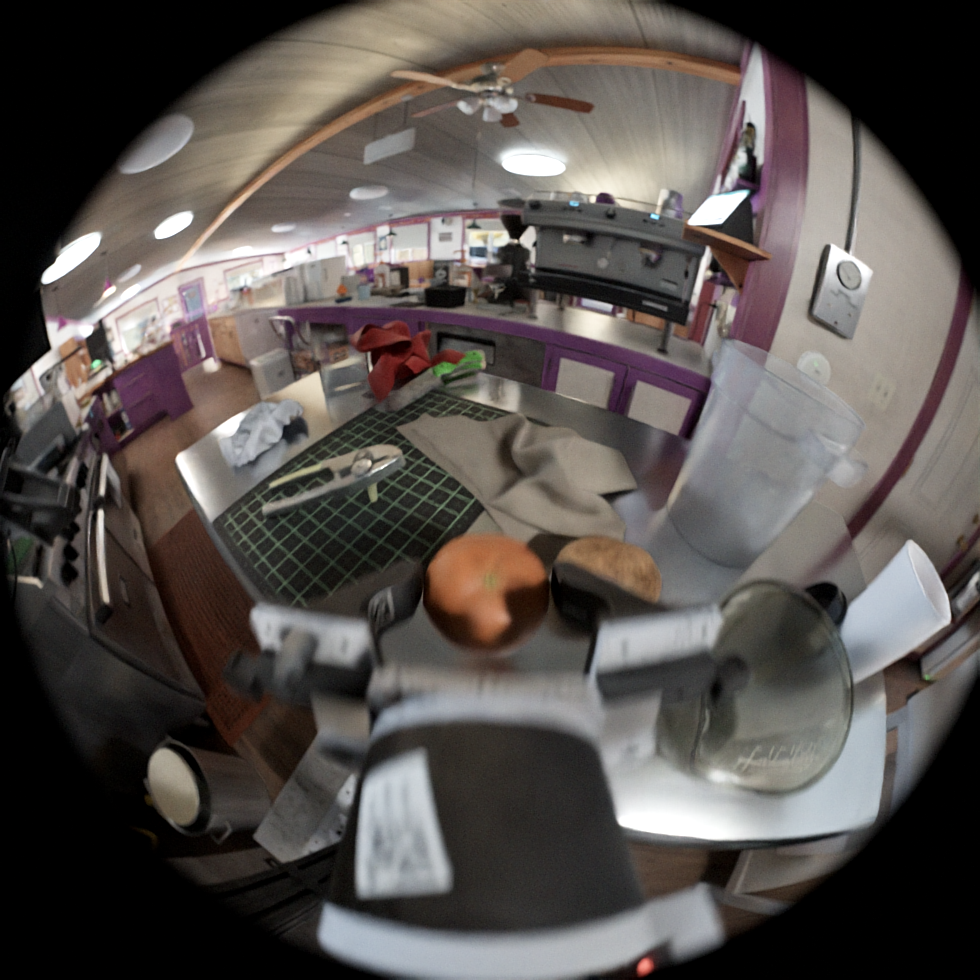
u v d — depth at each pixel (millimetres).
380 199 3908
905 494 539
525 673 223
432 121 1458
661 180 2058
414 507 348
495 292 1356
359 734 57
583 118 1272
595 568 230
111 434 1194
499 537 152
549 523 334
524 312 1357
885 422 522
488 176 2979
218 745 548
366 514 333
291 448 421
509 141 1886
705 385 957
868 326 427
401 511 342
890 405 482
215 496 328
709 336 1284
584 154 1952
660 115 932
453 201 4331
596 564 231
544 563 305
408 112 1247
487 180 3149
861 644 120
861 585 265
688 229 555
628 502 382
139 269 1915
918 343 293
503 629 125
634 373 1080
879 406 516
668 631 77
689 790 135
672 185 2084
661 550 325
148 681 356
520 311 1347
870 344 451
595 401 1229
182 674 546
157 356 1771
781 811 88
